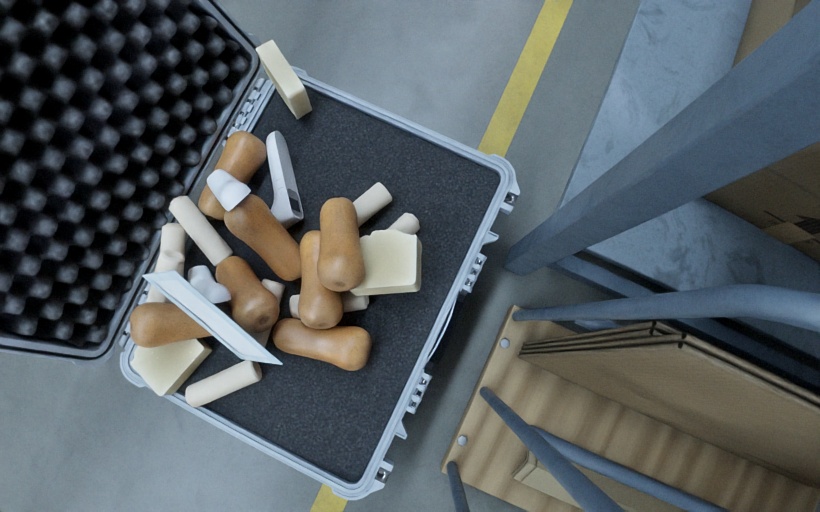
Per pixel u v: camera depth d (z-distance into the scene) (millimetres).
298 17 884
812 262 630
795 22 174
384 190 639
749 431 472
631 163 336
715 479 717
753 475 716
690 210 644
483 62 863
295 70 696
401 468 765
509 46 867
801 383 648
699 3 691
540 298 800
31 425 784
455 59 865
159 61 557
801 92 170
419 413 777
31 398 791
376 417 630
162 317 561
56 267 537
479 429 738
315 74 866
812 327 190
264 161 684
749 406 370
